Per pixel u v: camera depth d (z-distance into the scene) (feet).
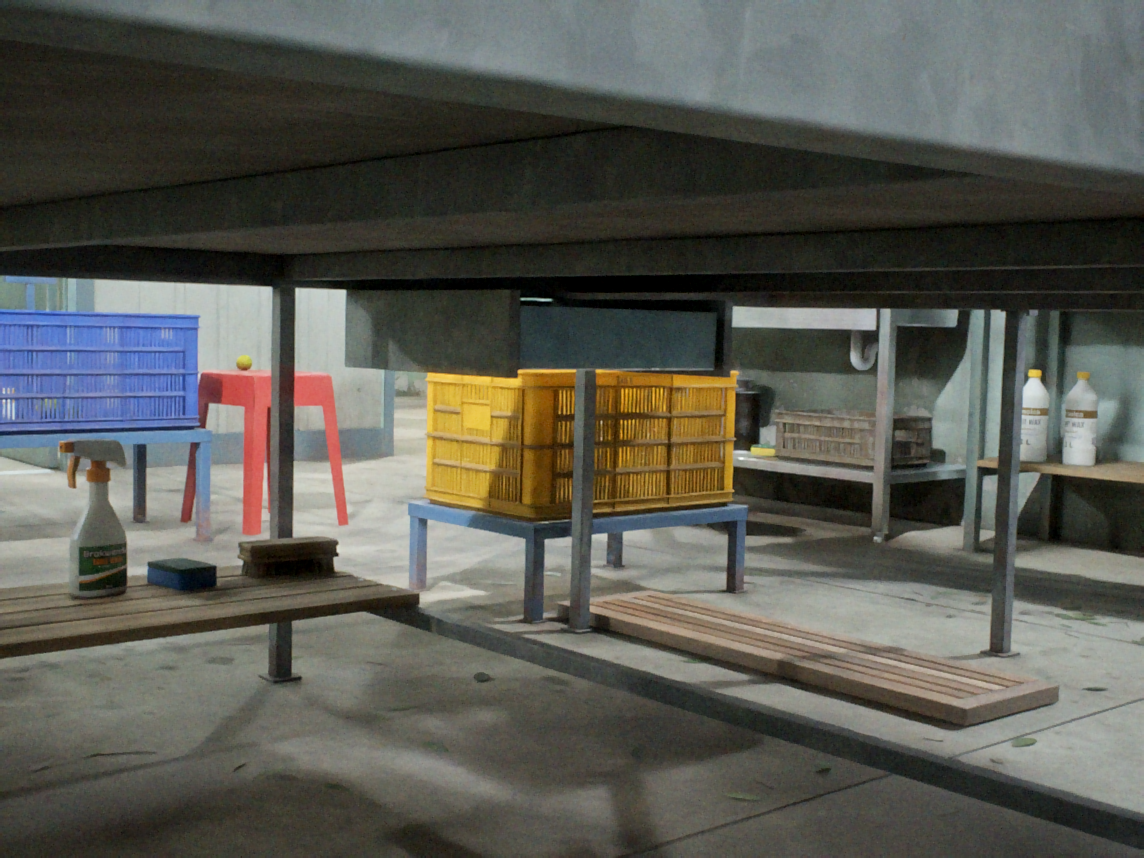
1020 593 11.096
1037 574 12.014
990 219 4.190
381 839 5.464
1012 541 8.861
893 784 6.292
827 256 4.854
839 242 4.814
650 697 5.591
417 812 5.776
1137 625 9.960
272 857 5.253
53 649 5.773
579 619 9.259
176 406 12.471
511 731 6.964
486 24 1.026
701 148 2.309
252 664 8.184
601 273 5.724
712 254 5.258
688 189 2.334
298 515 14.496
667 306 8.263
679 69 1.140
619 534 11.839
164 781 6.082
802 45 1.222
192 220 3.680
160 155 3.079
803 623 9.737
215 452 19.335
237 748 6.575
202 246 6.932
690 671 8.283
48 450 18.126
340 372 20.560
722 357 7.947
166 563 6.976
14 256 6.719
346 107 2.322
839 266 4.817
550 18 1.060
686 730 7.059
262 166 3.247
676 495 10.369
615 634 9.234
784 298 10.105
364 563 11.710
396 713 7.233
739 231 4.956
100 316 11.959
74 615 6.214
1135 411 13.464
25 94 2.270
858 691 7.733
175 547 12.280
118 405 12.123
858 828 5.720
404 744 6.704
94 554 6.582
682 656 8.659
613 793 6.074
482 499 9.973
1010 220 4.207
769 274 7.725
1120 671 8.558
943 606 10.514
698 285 8.129
